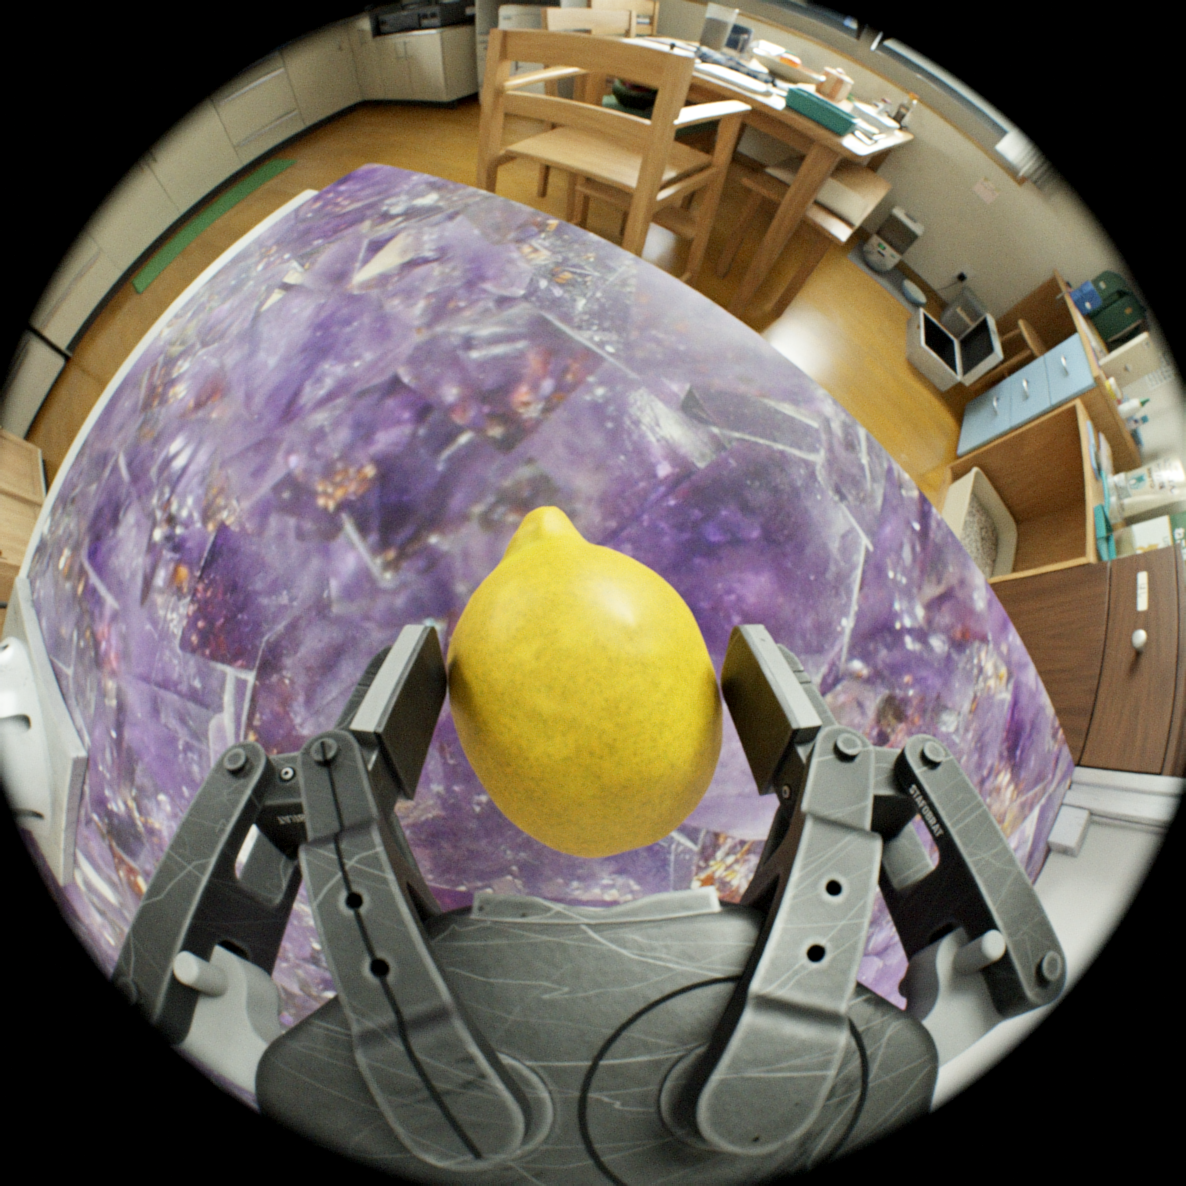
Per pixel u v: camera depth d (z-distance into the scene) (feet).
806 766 0.204
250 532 0.479
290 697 0.457
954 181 2.244
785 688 0.252
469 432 0.533
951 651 0.575
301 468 0.500
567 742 0.267
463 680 0.305
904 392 3.725
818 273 3.886
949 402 3.858
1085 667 1.042
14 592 0.301
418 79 3.136
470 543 0.513
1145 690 0.609
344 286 0.550
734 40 1.553
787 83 1.542
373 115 3.915
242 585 0.467
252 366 0.511
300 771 0.173
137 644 0.422
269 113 2.445
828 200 2.238
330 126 3.809
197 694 0.433
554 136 1.668
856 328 3.786
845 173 2.623
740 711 0.305
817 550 0.564
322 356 0.527
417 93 3.502
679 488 0.552
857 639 0.553
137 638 0.423
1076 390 1.695
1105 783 0.452
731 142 1.588
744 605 0.539
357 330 0.539
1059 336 2.678
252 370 0.510
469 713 0.296
